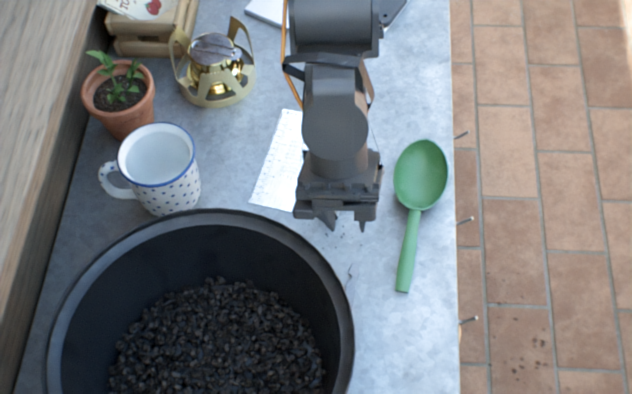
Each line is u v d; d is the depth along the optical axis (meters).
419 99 1.044
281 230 0.822
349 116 0.652
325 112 0.651
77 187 0.998
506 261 1.861
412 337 0.869
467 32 2.249
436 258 0.919
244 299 0.900
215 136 1.029
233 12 1.146
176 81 1.082
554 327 1.768
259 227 0.827
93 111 0.957
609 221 1.903
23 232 0.537
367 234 0.940
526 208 1.934
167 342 0.856
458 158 2.022
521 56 2.191
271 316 0.864
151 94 0.971
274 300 0.898
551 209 1.929
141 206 0.978
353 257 0.925
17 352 0.882
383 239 0.936
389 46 1.096
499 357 1.738
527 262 1.857
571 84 2.131
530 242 1.884
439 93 1.048
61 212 0.993
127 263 0.831
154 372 0.840
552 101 2.103
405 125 1.023
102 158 1.020
